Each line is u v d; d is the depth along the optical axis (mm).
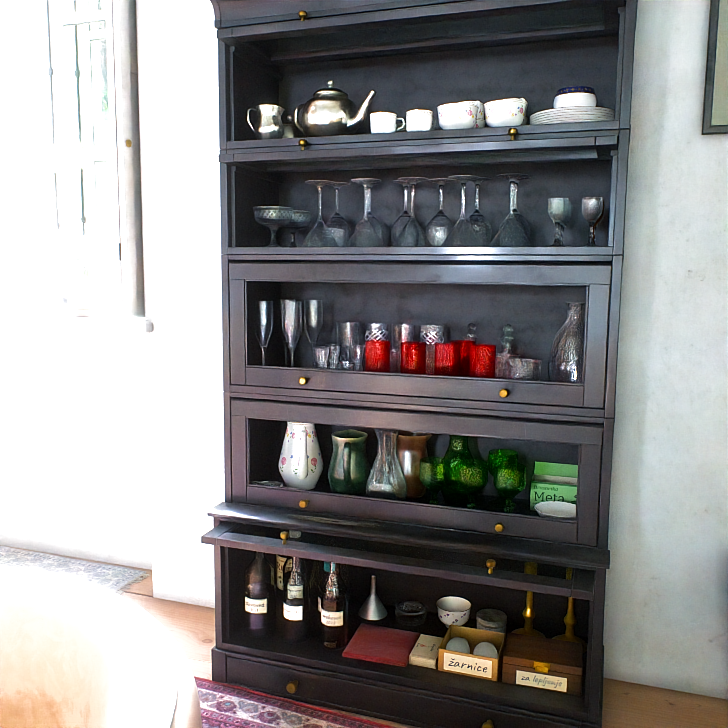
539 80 1754
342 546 2071
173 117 2103
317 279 1692
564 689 1620
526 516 1600
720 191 1671
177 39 2070
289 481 1933
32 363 2602
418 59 1841
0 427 2686
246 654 1807
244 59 1779
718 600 1776
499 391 1585
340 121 1696
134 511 2534
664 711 1743
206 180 2092
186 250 2140
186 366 2187
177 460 2237
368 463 1867
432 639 1810
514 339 1846
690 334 1727
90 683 746
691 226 1699
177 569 2285
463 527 1648
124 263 2146
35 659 812
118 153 2109
